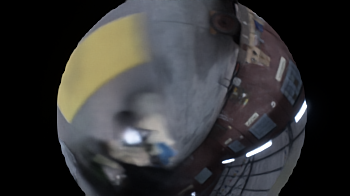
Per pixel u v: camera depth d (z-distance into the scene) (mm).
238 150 6987
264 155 2938
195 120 2911
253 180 2415
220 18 453
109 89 120
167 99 1305
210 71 1674
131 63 123
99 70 75
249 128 4662
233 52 1902
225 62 1927
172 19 427
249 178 3005
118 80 126
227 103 5502
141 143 117
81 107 69
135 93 180
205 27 716
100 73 81
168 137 468
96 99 102
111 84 118
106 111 137
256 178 2270
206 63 1391
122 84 140
